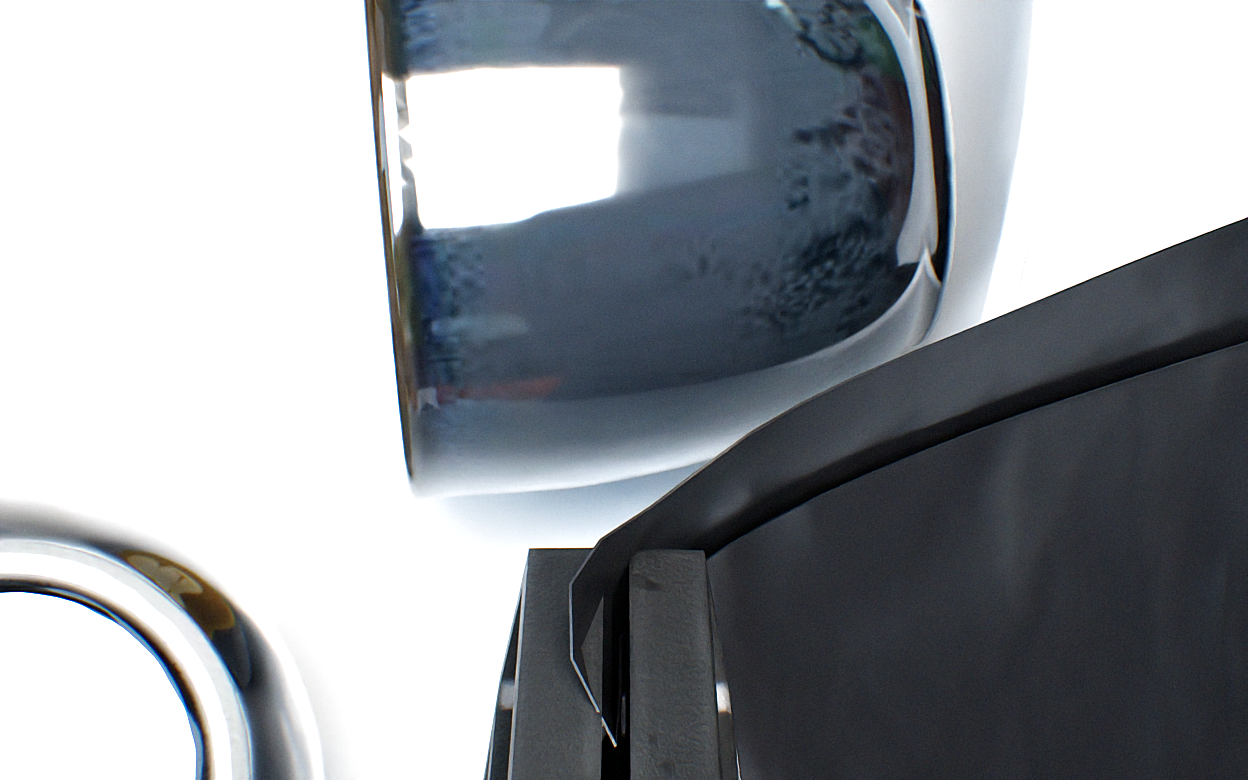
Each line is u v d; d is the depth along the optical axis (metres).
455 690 0.230
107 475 0.238
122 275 0.242
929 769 0.132
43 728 0.165
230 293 0.243
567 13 0.174
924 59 0.190
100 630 0.169
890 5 0.189
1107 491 0.126
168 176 0.243
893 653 0.125
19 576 0.167
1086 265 0.246
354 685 0.231
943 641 0.128
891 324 0.192
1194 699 0.143
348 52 0.249
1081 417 0.119
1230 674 0.144
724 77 0.175
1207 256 0.110
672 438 0.191
